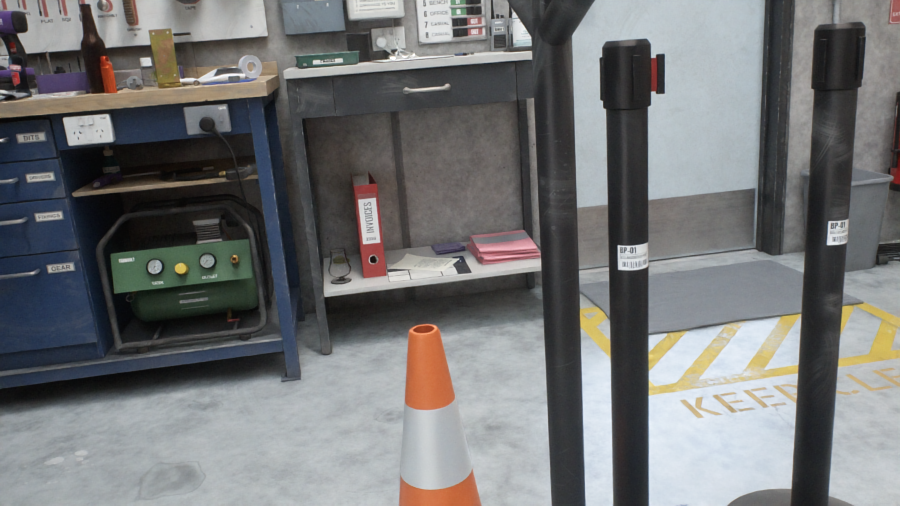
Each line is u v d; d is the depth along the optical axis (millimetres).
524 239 2682
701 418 1889
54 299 2120
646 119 1119
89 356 2197
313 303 2856
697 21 2927
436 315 2741
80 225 2138
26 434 2074
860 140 3069
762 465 1671
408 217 2832
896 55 2999
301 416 2057
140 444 1972
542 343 2421
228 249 2229
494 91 2325
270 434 1973
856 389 1974
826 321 1257
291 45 2604
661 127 3014
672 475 1659
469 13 2664
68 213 2067
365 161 2750
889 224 3194
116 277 2181
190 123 2031
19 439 2049
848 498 1535
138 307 2289
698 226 3153
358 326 2692
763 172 3104
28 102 1946
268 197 2142
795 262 3026
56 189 2046
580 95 2924
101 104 1976
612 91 1103
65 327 2145
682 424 1867
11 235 2057
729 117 3052
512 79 2325
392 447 1863
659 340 2376
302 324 2754
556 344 646
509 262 2570
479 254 2575
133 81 2155
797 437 1346
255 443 1932
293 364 2283
